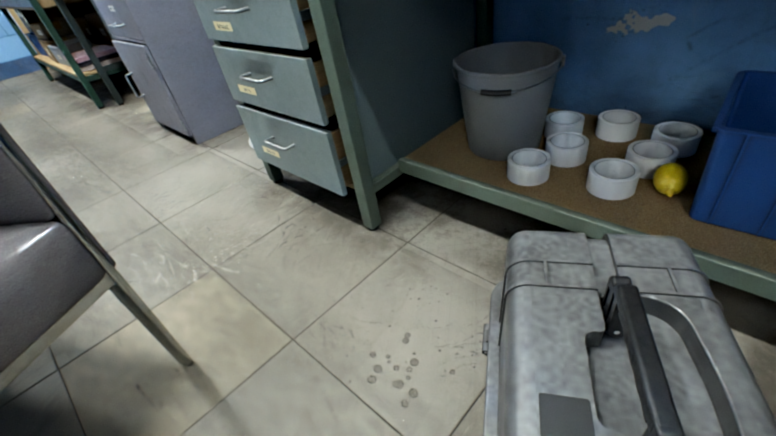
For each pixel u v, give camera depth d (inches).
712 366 15.60
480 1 46.37
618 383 16.68
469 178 38.92
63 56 101.98
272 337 35.61
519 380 16.34
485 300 35.53
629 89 42.85
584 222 31.95
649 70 40.62
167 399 32.15
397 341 33.42
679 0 36.03
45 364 36.87
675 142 36.17
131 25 62.00
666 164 32.47
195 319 38.71
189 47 66.66
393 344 33.24
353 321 35.75
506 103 36.13
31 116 104.87
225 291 41.24
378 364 31.95
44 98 118.48
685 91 39.54
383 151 44.15
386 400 29.48
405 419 28.18
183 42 65.75
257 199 54.88
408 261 40.90
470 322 33.90
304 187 55.65
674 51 38.35
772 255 26.63
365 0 35.36
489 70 42.89
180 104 68.71
